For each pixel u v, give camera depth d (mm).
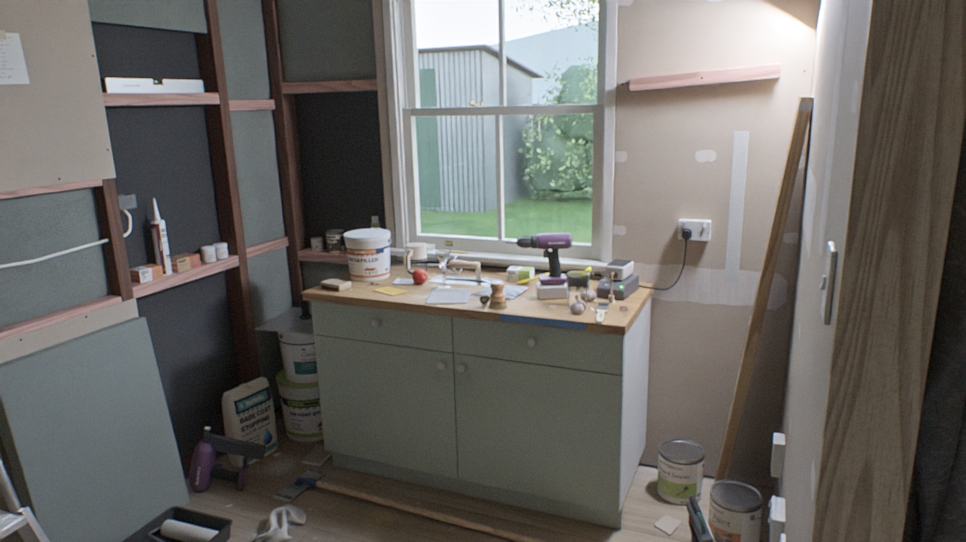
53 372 2150
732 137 2375
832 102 1304
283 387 3041
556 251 2400
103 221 2403
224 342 3072
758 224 2410
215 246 2917
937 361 970
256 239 3107
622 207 2588
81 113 2255
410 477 2727
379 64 2849
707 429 2668
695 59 2361
